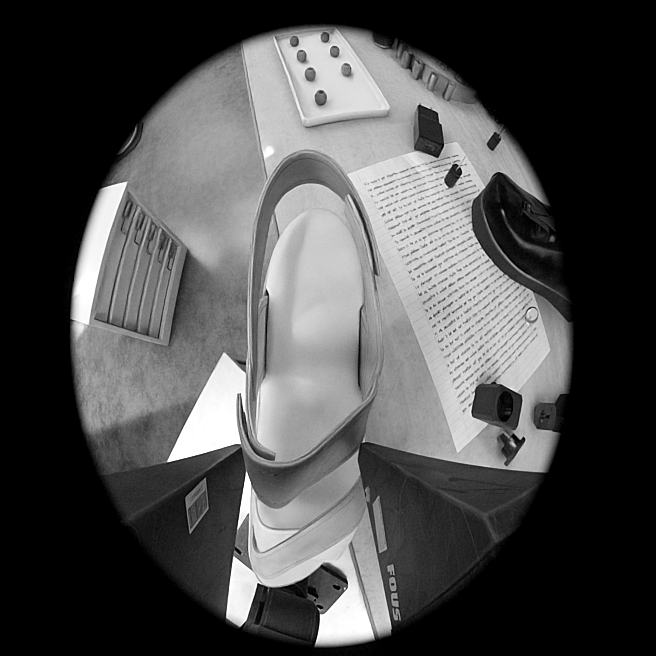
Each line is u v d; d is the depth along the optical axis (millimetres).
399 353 231
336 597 273
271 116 266
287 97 272
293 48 288
